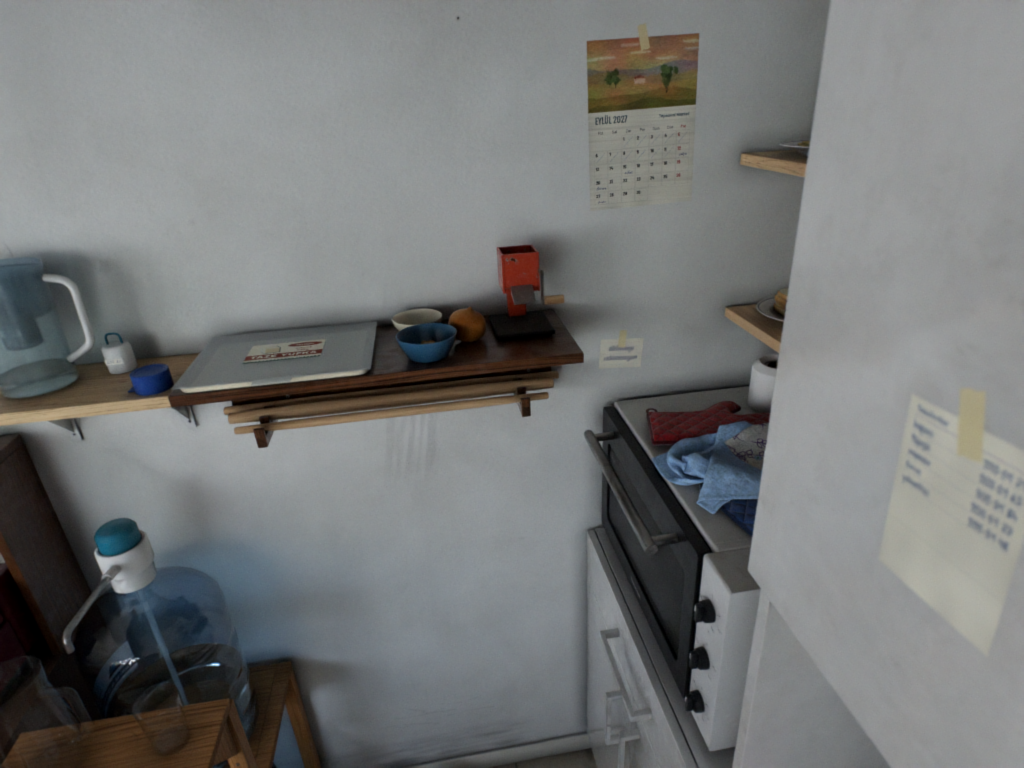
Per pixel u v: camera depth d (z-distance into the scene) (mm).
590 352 1348
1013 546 330
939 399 369
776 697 712
